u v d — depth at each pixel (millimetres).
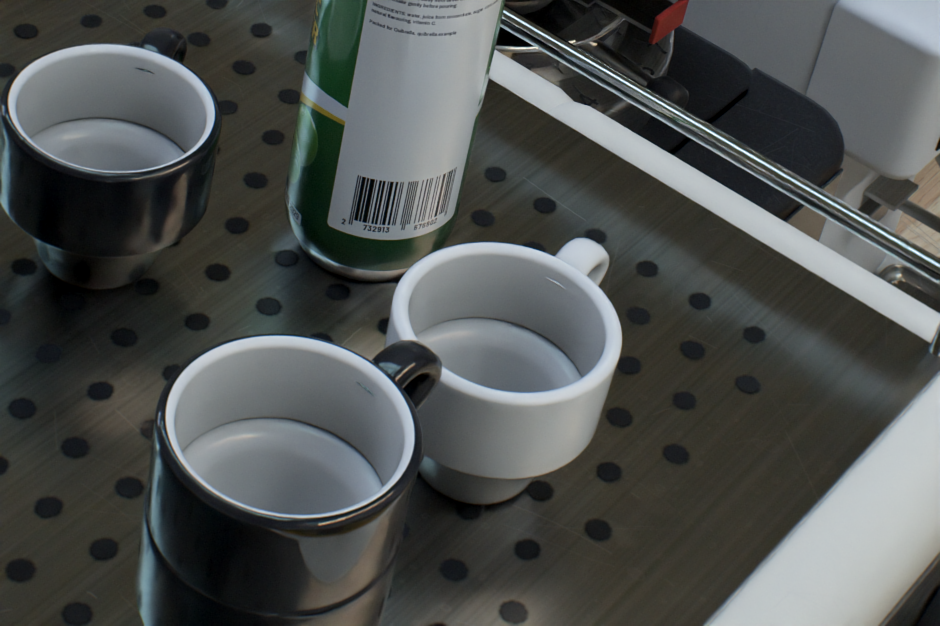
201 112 696
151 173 664
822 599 665
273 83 795
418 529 653
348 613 562
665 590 651
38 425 658
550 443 633
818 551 676
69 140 713
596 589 647
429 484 664
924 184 1584
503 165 783
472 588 640
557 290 666
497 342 677
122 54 705
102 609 613
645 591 650
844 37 1187
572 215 769
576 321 665
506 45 1011
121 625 610
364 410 582
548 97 822
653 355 724
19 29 793
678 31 1128
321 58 684
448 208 716
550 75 1026
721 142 763
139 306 702
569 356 672
